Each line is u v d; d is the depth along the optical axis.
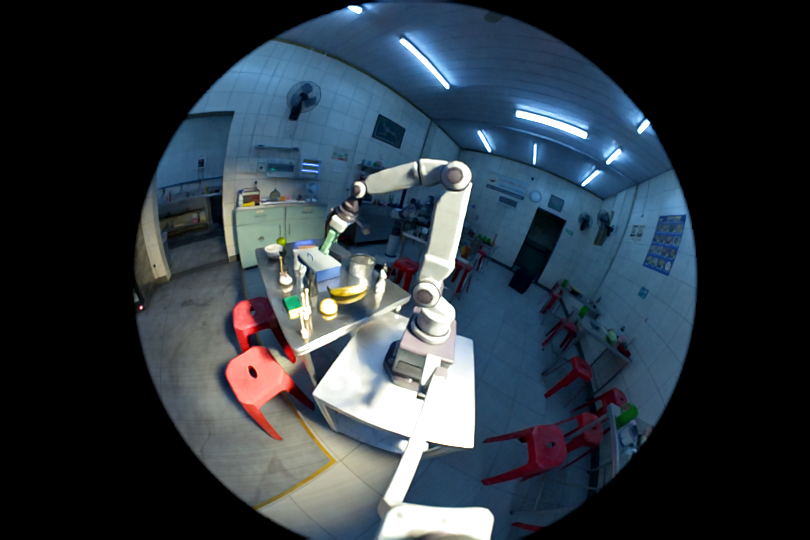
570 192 3.202
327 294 0.693
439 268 0.413
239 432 0.395
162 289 0.586
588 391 1.190
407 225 4.605
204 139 1.045
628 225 1.449
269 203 1.502
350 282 0.823
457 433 0.411
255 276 1.590
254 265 1.696
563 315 3.094
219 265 1.442
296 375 0.921
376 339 0.699
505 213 4.546
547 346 1.948
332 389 0.450
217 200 2.201
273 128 1.193
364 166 2.652
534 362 1.624
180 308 0.677
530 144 2.559
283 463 0.398
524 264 5.722
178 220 1.374
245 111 0.736
